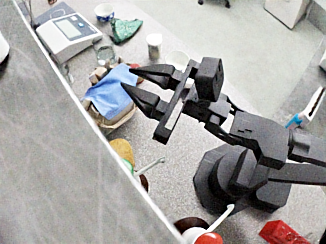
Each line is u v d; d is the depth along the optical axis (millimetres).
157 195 570
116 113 621
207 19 2122
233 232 465
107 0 1034
